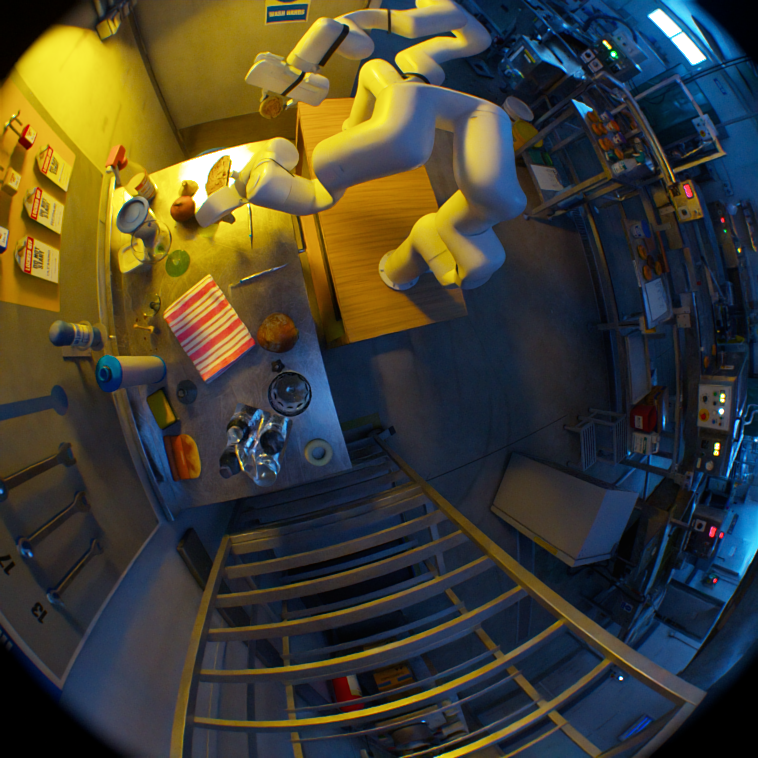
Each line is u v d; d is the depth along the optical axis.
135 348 0.629
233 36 0.596
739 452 2.648
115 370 0.426
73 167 0.310
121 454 0.482
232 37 0.599
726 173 2.325
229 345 0.696
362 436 1.703
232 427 0.556
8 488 0.128
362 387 1.698
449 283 0.613
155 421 0.649
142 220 0.537
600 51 0.809
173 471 0.644
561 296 2.106
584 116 1.123
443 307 0.930
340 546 0.705
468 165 0.307
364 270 0.861
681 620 2.147
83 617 0.154
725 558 2.144
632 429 2.004
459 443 1.872
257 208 0.712
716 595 1.660
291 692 0.504
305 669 0.315
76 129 0.275
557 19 0.958
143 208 0.540
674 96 1.233
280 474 0.746
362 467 1.328
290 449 0.753
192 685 0.215
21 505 0.148
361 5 0.590
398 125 0.277
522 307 1.991
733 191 2.365
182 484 0.668
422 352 1.790
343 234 0.842
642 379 1.990
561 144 1.625
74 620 0.132
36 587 0.099
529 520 1.572
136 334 0.629
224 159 0.663
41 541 0.159
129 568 0.343
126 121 0.517
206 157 0.656
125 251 0.552
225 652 0.485
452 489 1.870
